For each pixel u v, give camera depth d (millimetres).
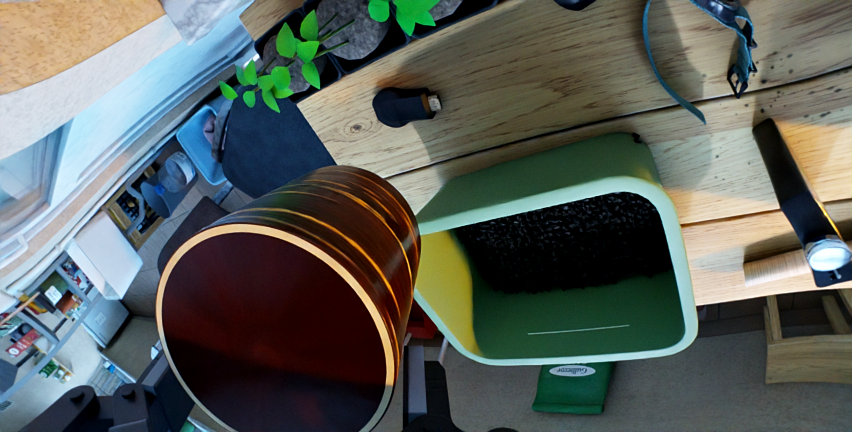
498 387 1777
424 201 474
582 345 394
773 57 222
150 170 2184
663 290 371
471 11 265
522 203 293
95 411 97
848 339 828
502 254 455
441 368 140
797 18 203
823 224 195
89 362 5557
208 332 116
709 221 343
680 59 262
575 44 294
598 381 1434
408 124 411
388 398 118
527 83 335
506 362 443
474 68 344
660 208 249
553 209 406
